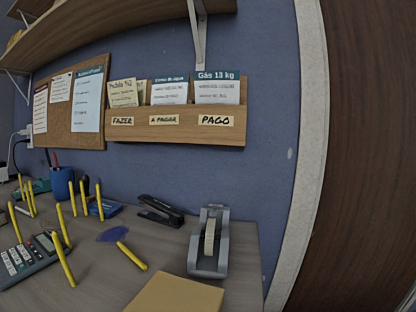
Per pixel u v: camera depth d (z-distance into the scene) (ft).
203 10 1.115
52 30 0.982
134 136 1.335
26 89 1.836
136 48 1.371
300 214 1.292
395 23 0.836
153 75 1.383
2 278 0.343
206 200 1.467
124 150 1.552
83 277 0.609
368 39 0.992
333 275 1.422
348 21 1.007
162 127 1.274
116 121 1.347
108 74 1.468
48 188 1.526
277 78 1.198
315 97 1.130
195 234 0.825
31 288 0.417
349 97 1.159
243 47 1.205
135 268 0.756
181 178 1.479
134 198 1.615
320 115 1.144
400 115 1.042
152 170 1.523
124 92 1.268
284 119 1.241
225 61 1.252
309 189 1.248
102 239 0.943
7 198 1.126
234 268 0.815
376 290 1.321
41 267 0.544
